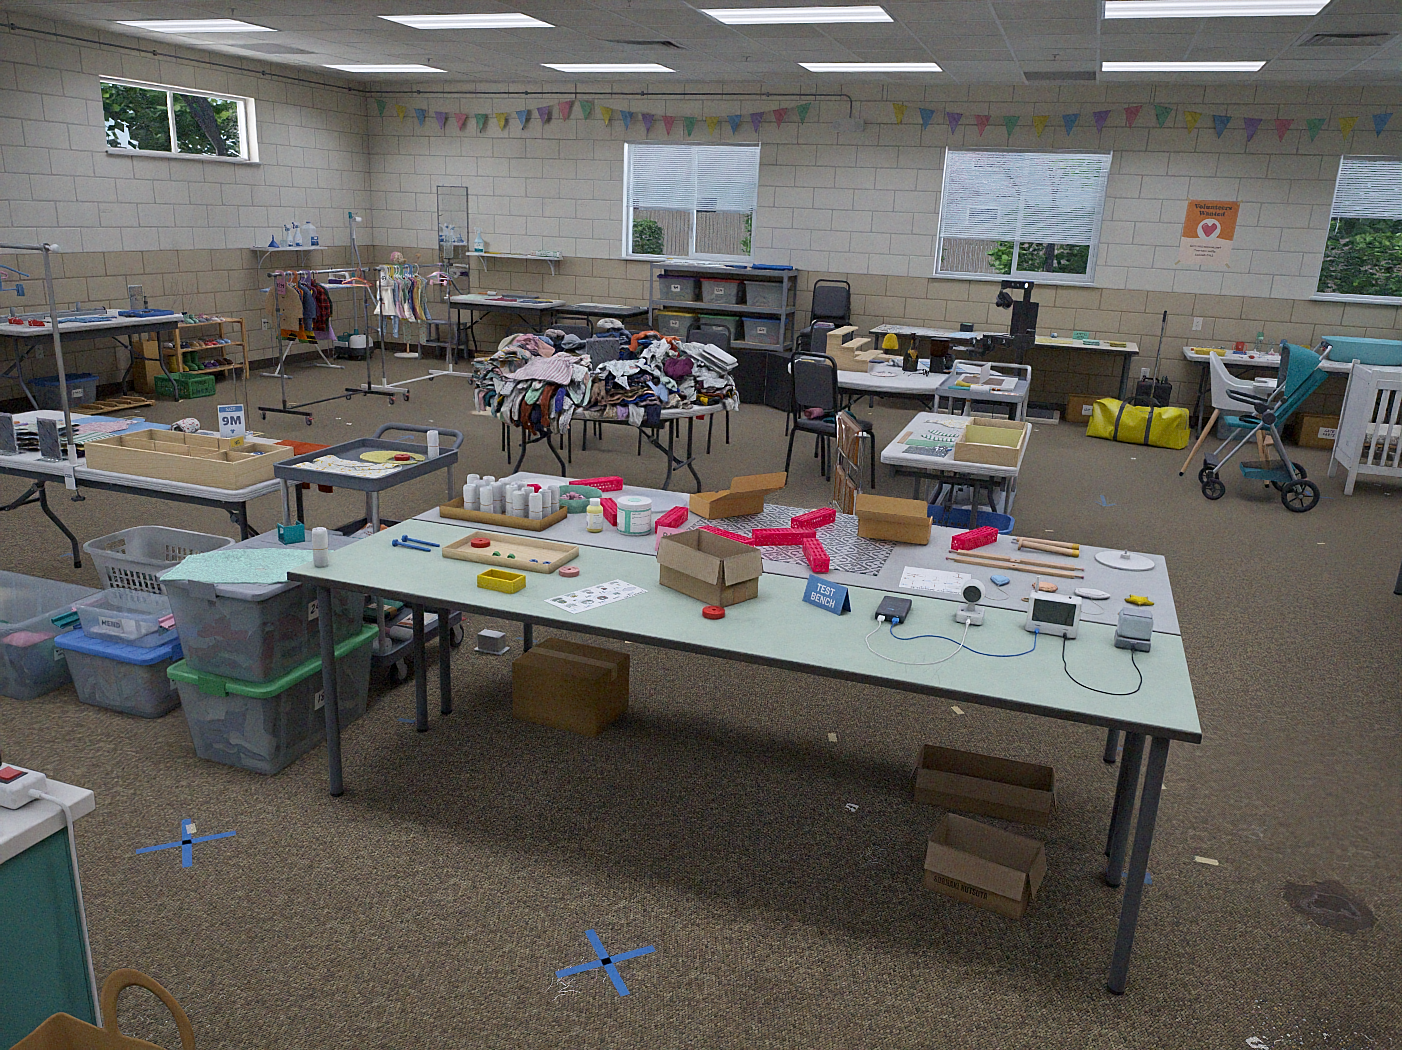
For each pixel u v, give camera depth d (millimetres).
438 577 3024
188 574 3270
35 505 6080
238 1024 2357
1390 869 3119
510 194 11786
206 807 3180
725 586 2868
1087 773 3594
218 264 10353
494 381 5795
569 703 3697
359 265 11692
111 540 4761
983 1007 2503
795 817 3258
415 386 10441
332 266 11916
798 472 7615
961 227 10322
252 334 10902
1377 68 8020
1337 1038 2453
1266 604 5307
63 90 8585
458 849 3026
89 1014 1650
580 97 11234
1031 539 3559
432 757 3519
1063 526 6531
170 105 9758
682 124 10944
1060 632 2772
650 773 3476
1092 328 10133
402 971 2540
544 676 3710
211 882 2837
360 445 4253
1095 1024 2464
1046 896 2926
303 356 11660
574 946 2650
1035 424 9822
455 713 3827
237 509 3876
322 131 11476
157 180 9555
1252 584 5600
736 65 9335
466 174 11903
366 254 12450
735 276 11170
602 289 11712
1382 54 7403
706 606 2841
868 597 3009
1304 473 7529
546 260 11847
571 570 3080
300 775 3376
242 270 10658
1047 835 3219
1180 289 9795
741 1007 2471
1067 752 3731
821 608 2908
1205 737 3885
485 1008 2435
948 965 2639
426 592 2905
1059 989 2572
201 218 10082
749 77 10132
